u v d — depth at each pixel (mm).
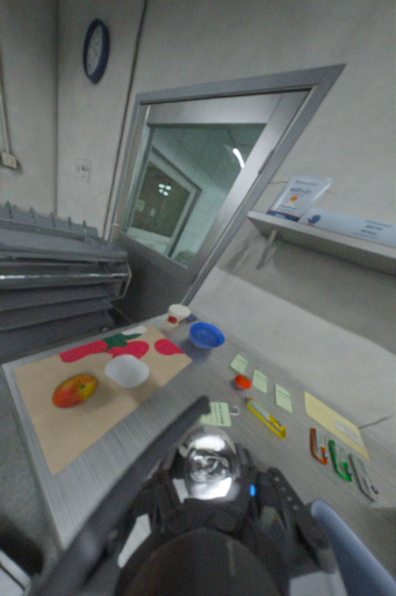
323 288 545
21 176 1448
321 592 67
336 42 424
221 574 53
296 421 469
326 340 570
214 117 637
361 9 392
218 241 742
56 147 1469
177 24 647
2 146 1278
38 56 1129
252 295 692
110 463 263
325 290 543
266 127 547
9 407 734
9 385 307
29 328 1027
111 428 304
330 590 67
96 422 302
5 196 1466
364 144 432
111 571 73
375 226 332
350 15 403
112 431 300
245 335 749
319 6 429
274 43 494
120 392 365
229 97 602
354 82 421
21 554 466
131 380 400
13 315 870
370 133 422
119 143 969
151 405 366
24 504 537
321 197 502
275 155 544
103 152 1091
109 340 488
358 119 429
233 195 655
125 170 1000
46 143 1415
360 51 405
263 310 678
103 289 1233
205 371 517
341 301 525
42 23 1063
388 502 361
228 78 583
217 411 402
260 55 519
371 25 389
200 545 61
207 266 788
